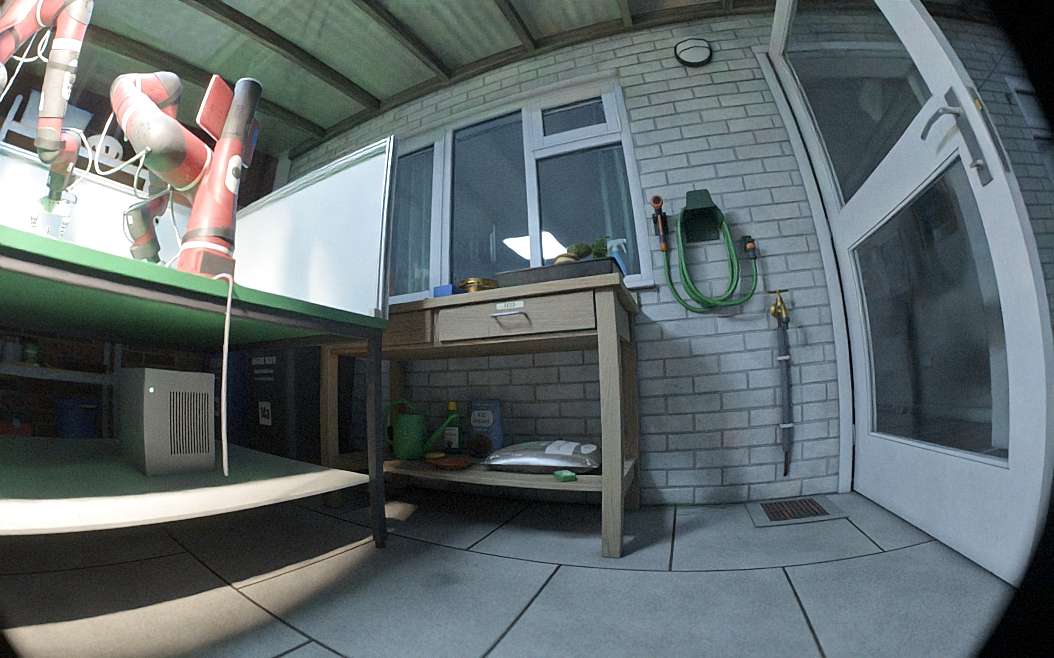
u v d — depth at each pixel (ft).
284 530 3.775
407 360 6.366
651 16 5.511
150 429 2.738
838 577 1.920
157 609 1.660
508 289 4.053
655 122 5.459
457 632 2.139
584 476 3.889
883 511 2.678
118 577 1.830
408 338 4.572
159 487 2.401
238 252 5.791
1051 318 2.043
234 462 3.859
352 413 7.172
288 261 5.049
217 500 2.412
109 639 1.136
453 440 5.623
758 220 4.630
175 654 1.298
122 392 3.141
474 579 2.972
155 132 2.007
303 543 3.486
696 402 4.714
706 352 4.751
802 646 1.366
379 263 4.139
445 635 2.096
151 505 1.966
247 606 2.082
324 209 4.865
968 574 1.093
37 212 2.128
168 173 2.278
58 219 3.356
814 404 4.011
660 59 5.530
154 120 2.018
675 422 4.795
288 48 5.585
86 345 4.737
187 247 2.401
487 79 6.995
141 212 2.966
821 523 2.961
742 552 2.853
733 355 4.590
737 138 4.857
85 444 3.190
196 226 2.435
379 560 3.286
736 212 4.784
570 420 5.414
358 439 7.042
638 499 4.630
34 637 0.742
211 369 6.572
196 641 1.496
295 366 5.478
